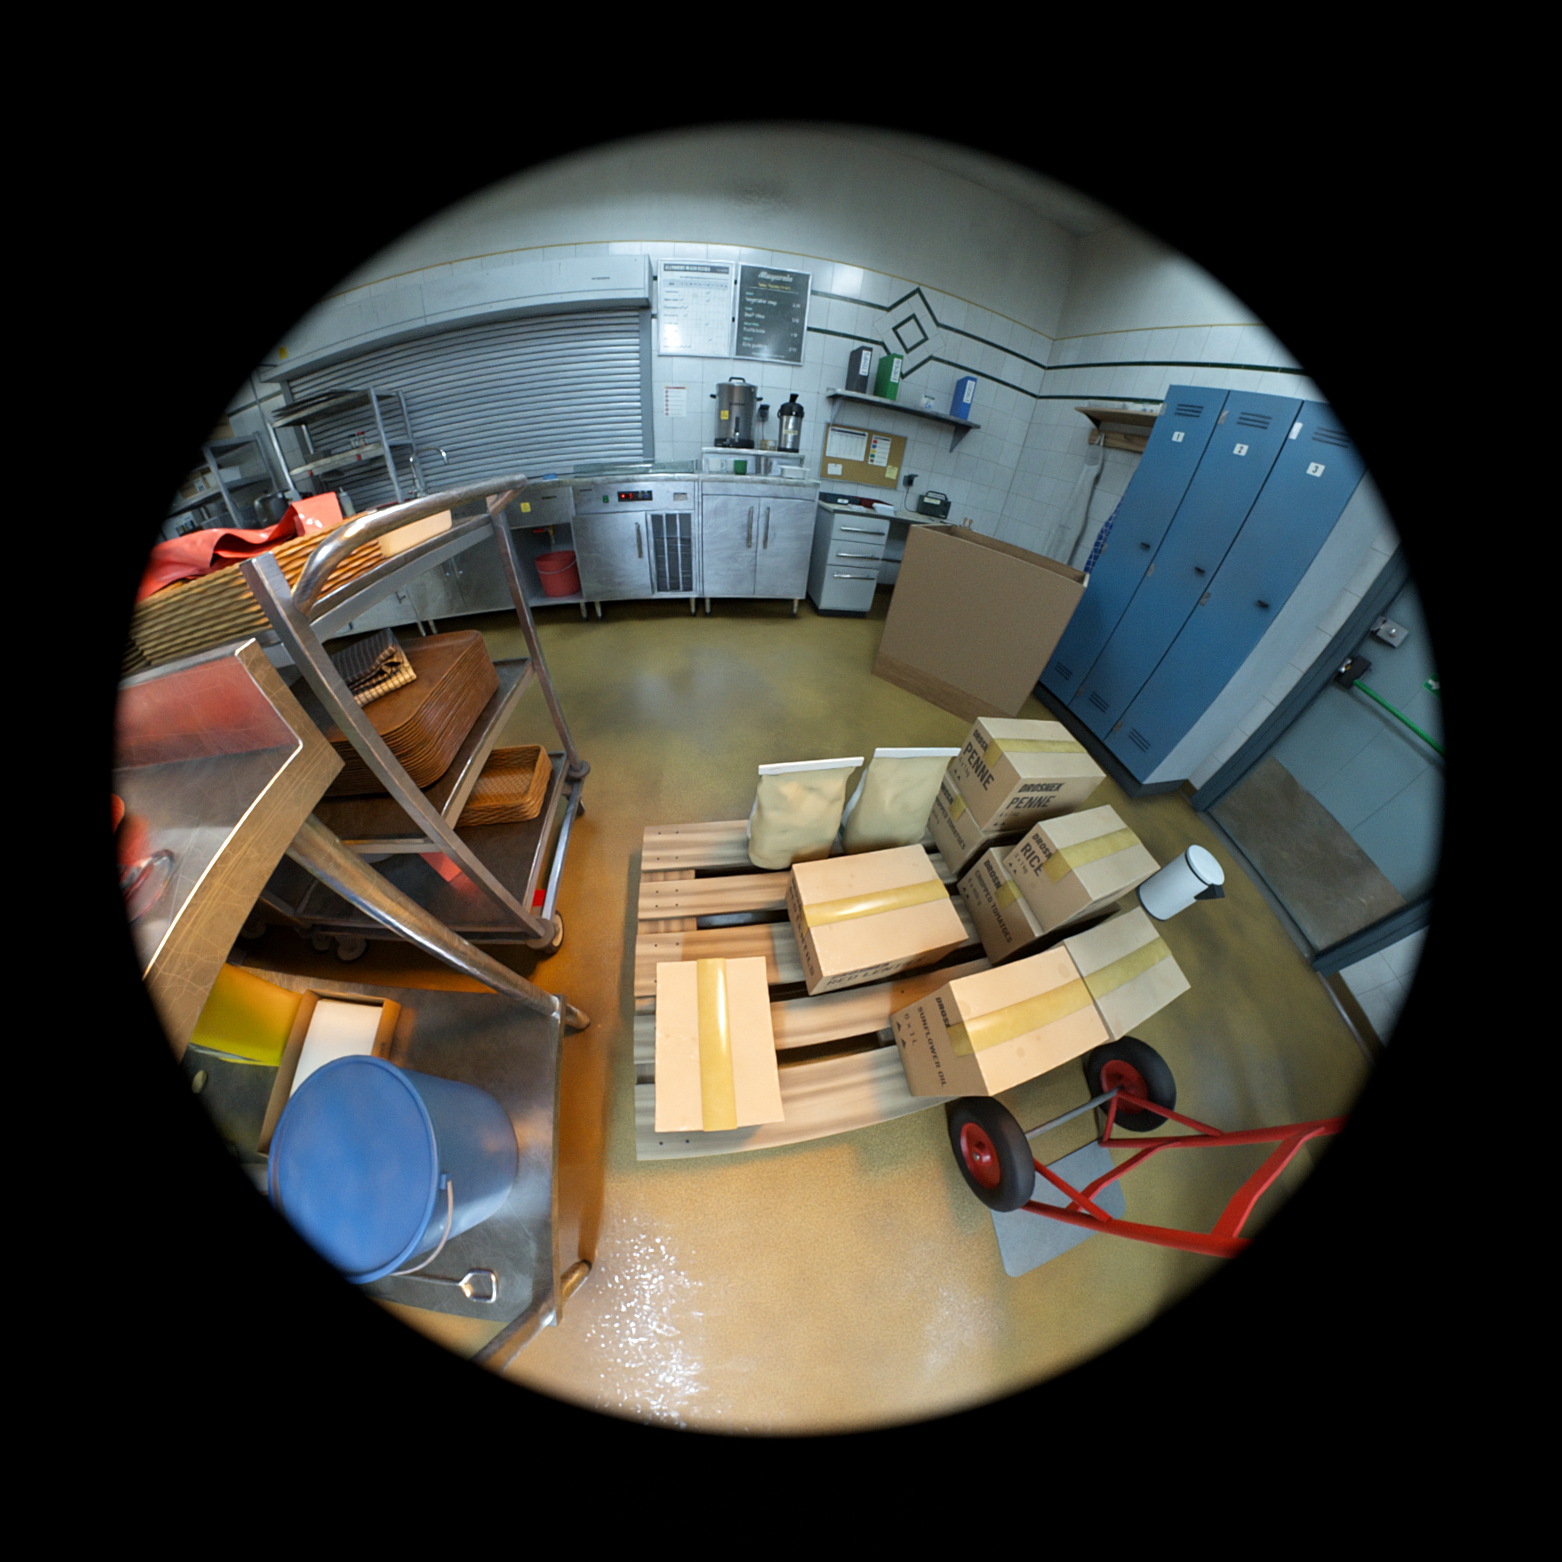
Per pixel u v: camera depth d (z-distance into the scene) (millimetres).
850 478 2446
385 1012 508
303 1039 433
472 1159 327
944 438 2265
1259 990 845
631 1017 812
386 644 492
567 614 2387
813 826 864
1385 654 643
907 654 1863
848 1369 319
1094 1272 398
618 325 1480
